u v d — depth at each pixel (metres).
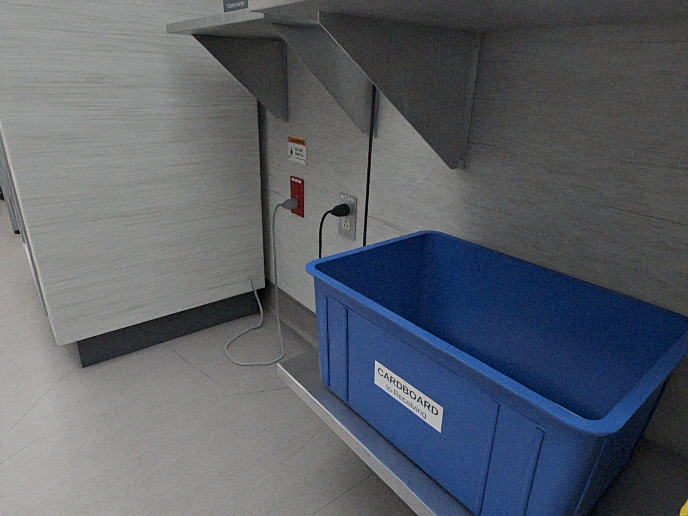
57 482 0.909
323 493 0.903
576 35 0.627
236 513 0.856
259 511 0.862
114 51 1.046
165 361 1.298
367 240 1.098
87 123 1.059
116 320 1.254
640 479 0.597
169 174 1.217
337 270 0.728
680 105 0.552
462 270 0.818
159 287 1.303
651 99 0.574
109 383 1.200
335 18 0.574
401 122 0.925
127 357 1.311
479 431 0.492
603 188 0.643
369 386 0.643
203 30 0.952
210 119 1.239
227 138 1.287
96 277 1.183
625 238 0.634
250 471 0.948
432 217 0.914
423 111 0.729
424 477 0.590
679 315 0.572
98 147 1.089
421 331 0.518
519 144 0.730
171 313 1.353
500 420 0.463
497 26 0.655
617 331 0.627
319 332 0.717
